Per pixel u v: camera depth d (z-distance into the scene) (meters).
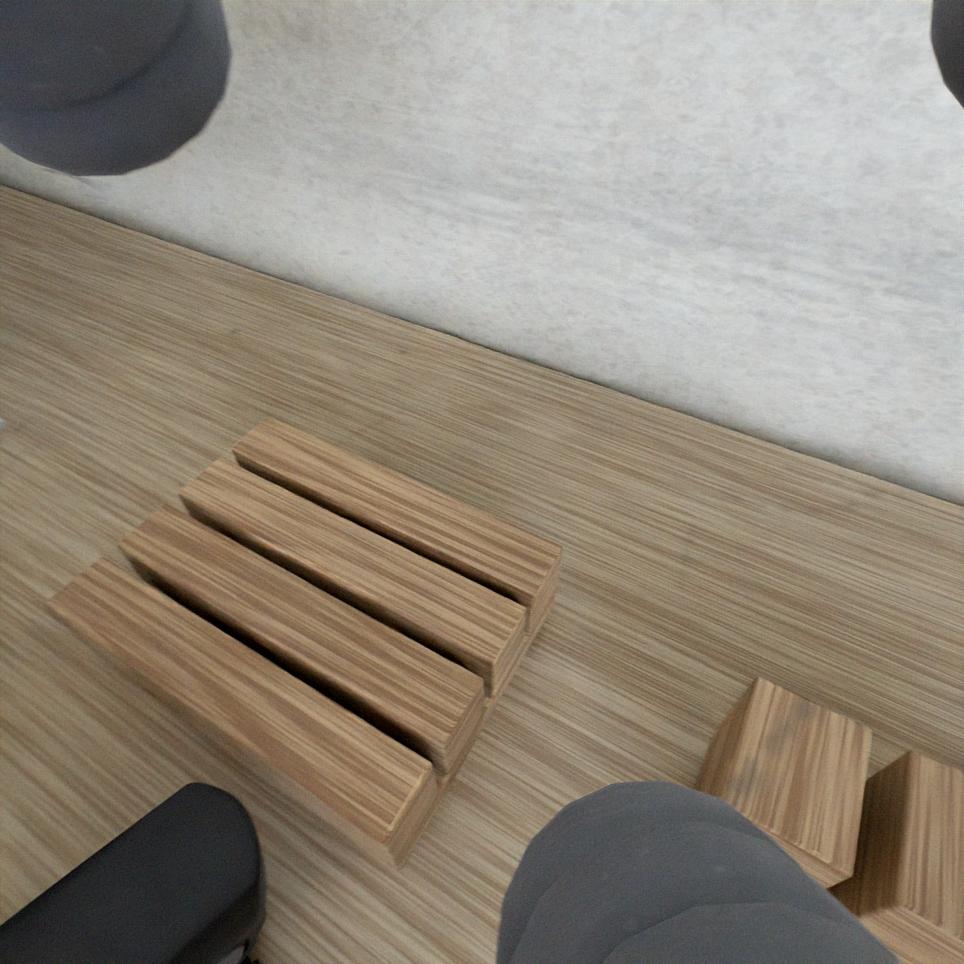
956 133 0.167
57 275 0.332
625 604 0.191
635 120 0.204
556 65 0.206
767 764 0.122
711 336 0.241
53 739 0.166
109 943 0.100
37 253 0.349
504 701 0.171
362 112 0.255
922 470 0.233
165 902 0.104
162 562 0.168
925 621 0.186
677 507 0.217
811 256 0.204
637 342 0.260
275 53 0.258
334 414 0.253
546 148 0.226
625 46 0.192
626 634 0.184
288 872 0.144
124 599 0.160
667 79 0.192
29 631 0.188
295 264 0.339
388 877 0.143
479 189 0.251
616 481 0.226
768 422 0.253
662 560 0.202
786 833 0.114
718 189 0.205
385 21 0.226
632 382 0.275
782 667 0.176
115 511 0.220
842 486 0.222
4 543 0.211
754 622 0.186
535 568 0.165
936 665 0.176
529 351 0.294
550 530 0.211
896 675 0.174
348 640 0.151
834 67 0.171
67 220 0.376
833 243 0.198
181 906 0.104
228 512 0.179
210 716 0.139
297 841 0.149
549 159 0.228
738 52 0.179
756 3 0.171
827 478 0.225
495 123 0.229
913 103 0.168
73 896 0.104
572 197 0.233
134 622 0.156
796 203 0.196
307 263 0.334
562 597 0.193
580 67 0.203
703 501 0.219
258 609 0.158
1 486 0.229
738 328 0.233
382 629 0.153
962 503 0.233
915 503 0.217
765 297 0.220
